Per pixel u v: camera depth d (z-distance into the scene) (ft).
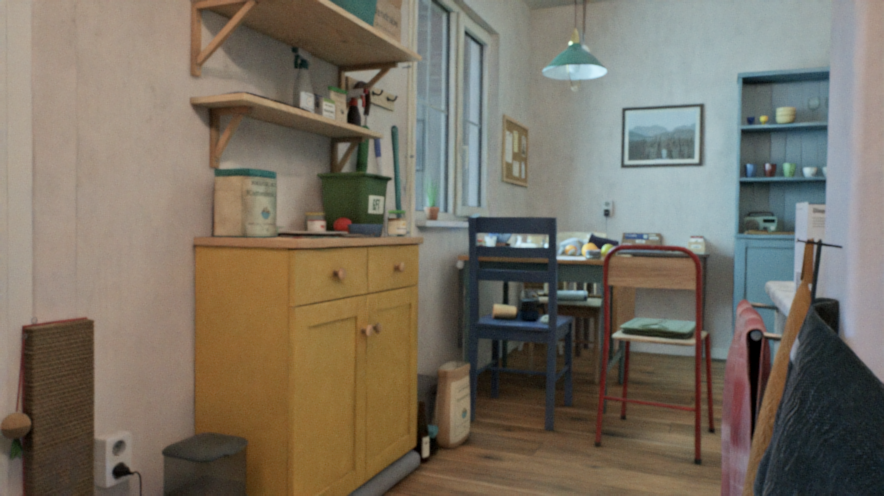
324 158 8.082
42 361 4.243
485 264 11.166
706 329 15.259
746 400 3.242
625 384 10.075
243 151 6.696
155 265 5.676
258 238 5.731
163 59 5.704
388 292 7.252
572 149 16.373
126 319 5.409
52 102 4.414
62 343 4.370
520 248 9.627
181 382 5.987
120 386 5.369
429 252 11.128
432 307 11.303
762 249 13.518
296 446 5.705
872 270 2.292
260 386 5.783
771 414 2.770
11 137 4.163
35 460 4.222
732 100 14.949
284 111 6.330
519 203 16.162
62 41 4.471
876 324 2.290
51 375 4.308
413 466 7.746
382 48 7.411
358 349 6.665
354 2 6.621
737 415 3.325
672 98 15.444
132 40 5.398
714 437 9.327
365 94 8.729
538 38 16.648
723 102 15.022
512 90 15.387
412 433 7.924
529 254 9.595
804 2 14.357
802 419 2.368
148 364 5.631
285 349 5.672
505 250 9.704
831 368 2.314
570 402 10.853
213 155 6.215
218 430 5.974
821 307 2.435
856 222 2.311
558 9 16.438
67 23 4.502
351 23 6.514
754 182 14.746
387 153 9.624
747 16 14.796
